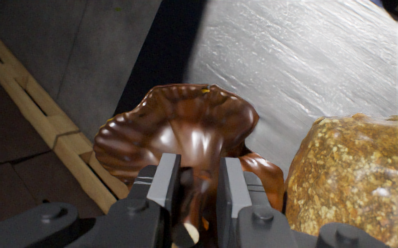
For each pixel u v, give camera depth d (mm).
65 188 1399
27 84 1830
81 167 1441
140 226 66
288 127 198
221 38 214
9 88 1723
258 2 196
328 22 174
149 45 251
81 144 1548
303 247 69
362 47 167
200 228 96
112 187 1526
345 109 177
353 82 172
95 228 72
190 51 230
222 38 214
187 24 228
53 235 61
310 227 130
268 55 198
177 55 238
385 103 165
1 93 1709
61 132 1548
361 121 141
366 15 163
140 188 93
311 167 140
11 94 1719
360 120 142
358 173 121
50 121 1575
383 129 132
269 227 68
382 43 161
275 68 197
